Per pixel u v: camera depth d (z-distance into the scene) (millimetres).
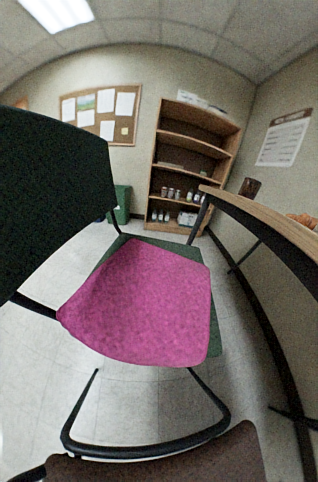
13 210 53
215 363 302
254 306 573
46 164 79
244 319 512
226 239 1127
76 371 183
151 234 1250
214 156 849
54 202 113
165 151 904
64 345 251
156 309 197
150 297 218
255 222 166
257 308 539
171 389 206
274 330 337
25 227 72
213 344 141
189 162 985
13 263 56
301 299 249
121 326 153
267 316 433
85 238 956
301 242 61
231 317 533
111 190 286
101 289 206
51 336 252
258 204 130
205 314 197
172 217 1539
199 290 253
